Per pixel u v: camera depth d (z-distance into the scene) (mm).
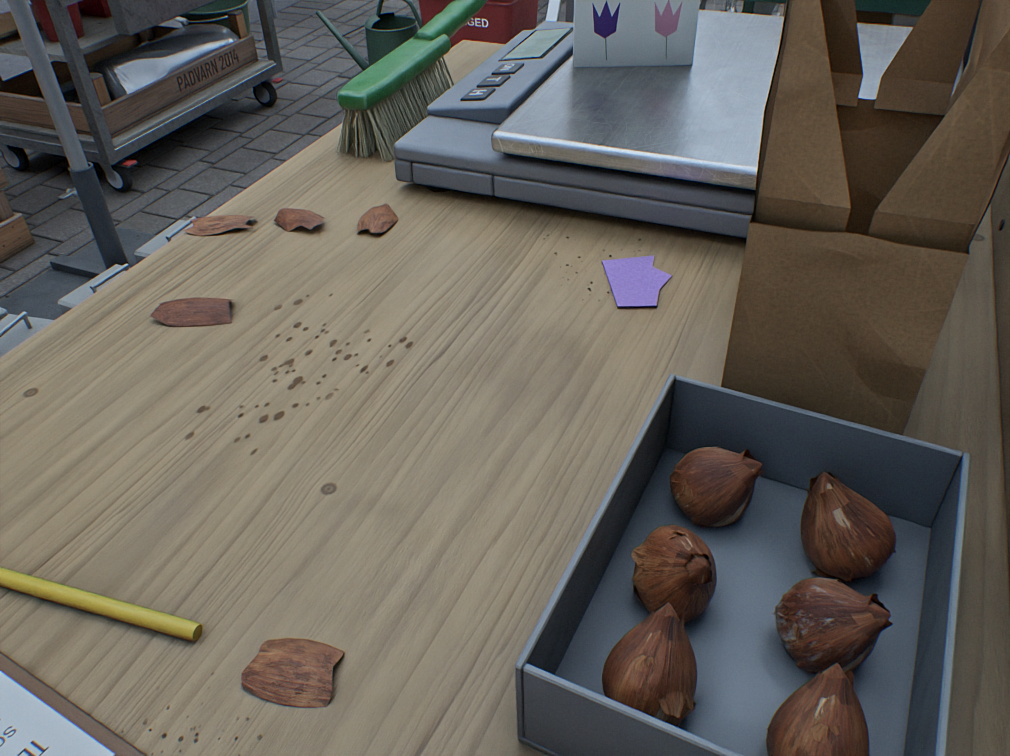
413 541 380
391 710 316
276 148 2844
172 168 2738
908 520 376
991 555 366
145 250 2139
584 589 330
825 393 391
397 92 719
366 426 442
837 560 339
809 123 320
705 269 556
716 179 547
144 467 422
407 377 474
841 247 346
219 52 2850
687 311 518
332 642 340
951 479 354
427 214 627
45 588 357
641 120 601
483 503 397
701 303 525
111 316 530
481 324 513
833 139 320
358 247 591
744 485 359
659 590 326
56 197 2591
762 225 349
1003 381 446
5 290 2171
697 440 405
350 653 335
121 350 501
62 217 2485
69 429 446
